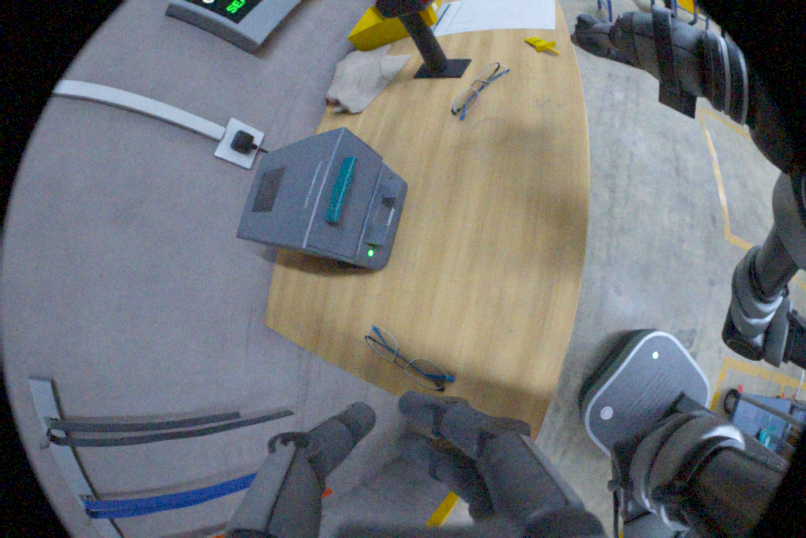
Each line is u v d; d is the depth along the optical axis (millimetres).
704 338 616
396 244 348
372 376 351
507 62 276
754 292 83
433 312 313
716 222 569
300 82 409
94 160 124
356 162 246
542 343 247
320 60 420
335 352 390
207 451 398
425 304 319
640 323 815
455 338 296
